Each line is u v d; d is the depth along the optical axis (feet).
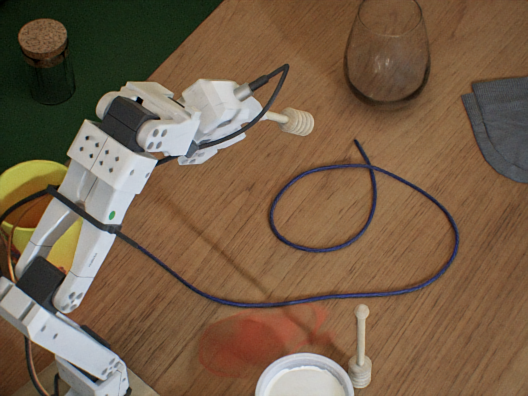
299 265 4.533
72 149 3.405
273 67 5.087
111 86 6.315
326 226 4.630
